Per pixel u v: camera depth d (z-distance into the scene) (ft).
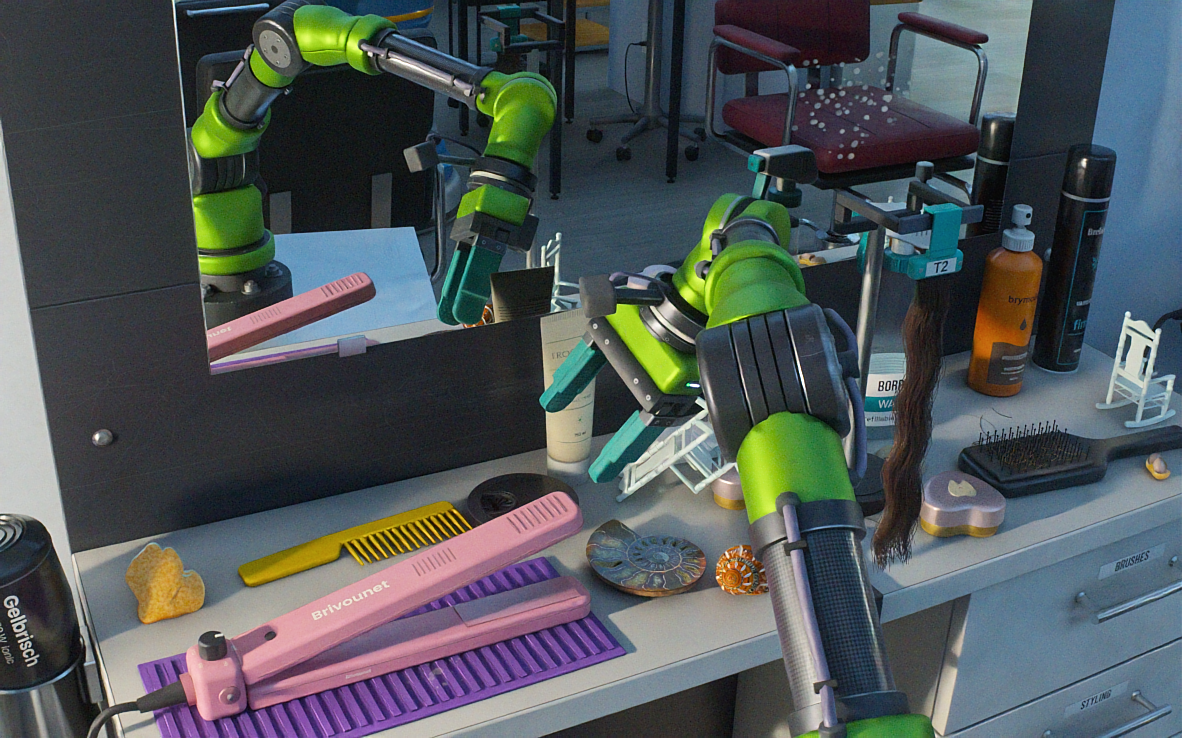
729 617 3.358
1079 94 4.598
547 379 3.775
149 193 3.249
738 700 4.997
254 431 3.644
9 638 3.015
